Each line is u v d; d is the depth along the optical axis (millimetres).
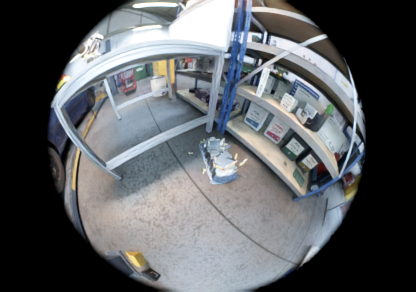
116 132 829
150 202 450
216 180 592
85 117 802
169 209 448
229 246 285
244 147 870
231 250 258
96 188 327
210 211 472
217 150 671
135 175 557
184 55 642
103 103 1576
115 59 126
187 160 722
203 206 493
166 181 581
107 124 916
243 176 659
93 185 324
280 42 842
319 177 431
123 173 536
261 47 277
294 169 553
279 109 415
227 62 2498
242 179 643
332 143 207
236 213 462
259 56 500
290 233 232
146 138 827
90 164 438
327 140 251
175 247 257
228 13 161
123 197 405
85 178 302
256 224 387
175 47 253
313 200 372
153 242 245
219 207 494
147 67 3305
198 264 169
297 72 371
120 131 849
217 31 322
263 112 696
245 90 541
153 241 251
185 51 294
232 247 277
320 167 503
